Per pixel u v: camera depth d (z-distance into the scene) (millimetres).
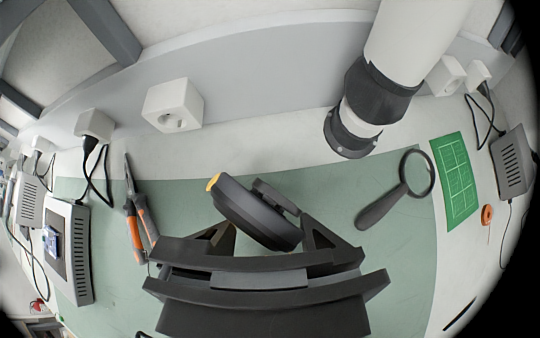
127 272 220
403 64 93
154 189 288
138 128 325
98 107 249
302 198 233
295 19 154
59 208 245
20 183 257
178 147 318
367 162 229
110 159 347
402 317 86
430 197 168
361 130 190
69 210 236
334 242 81
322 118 282
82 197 299
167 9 157
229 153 291
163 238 78
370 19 137
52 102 256
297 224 218
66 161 396
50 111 234
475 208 107
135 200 260
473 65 122
